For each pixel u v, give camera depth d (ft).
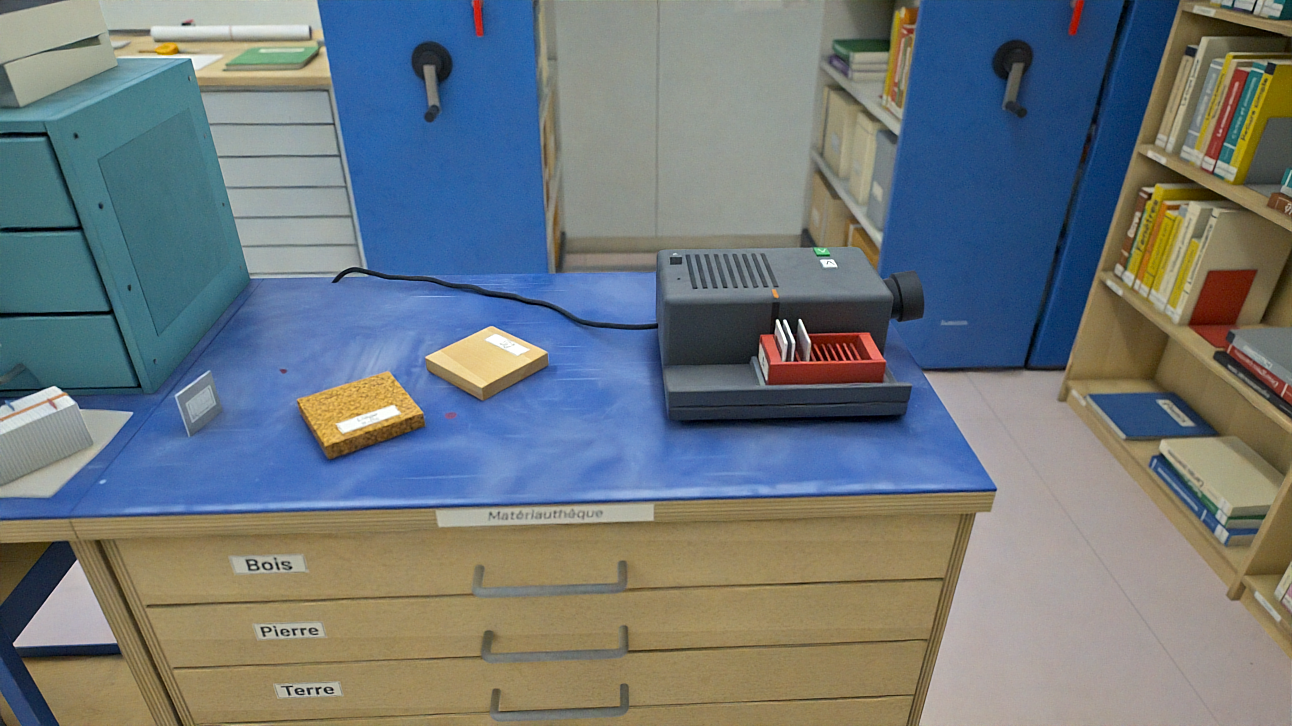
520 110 7.059
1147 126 6.878
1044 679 5.442
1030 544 6.536
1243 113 5.932
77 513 2.420
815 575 2.748
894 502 2.549
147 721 4.402
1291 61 5.694
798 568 2.727
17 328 2.799
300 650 2.805
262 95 7.660
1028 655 5.608
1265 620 5.797
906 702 3.116
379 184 7.326
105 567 2.606
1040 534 6.636
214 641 2.761
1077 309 8.352
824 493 2.518
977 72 7.093
